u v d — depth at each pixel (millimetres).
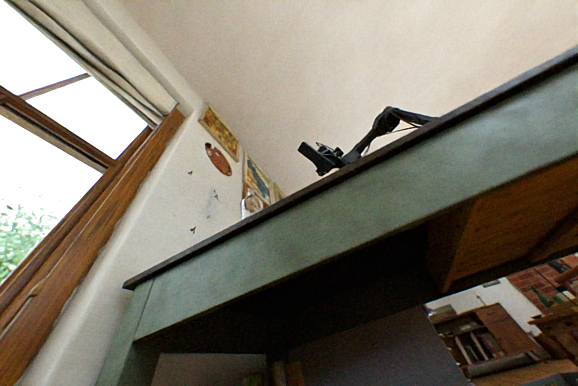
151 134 1305
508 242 669
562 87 365
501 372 2812
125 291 657
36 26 900
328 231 413
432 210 340
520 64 2498
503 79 2600
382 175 436
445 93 2575
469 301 3478
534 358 2813
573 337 2735
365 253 801
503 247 697
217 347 762
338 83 2224
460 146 389
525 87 398
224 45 1794
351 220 403
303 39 1881
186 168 1267
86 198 813
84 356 510
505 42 2272
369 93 2375
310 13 1760
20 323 519
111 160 986
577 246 785
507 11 2056
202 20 1650
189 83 1928
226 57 1856
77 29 994
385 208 384
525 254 824
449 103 2692
